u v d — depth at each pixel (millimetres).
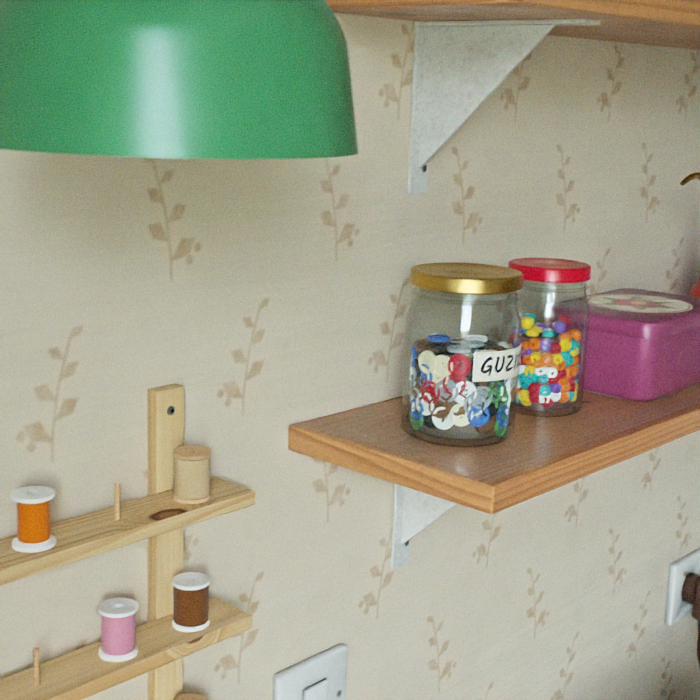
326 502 935
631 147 1196
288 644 930
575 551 1252
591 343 1000
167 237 771
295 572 922
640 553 1369
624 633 1373
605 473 1273
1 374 696
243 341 838
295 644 936
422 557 1046
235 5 444
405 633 1046
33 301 703
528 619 1203
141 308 765
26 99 444
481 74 891
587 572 1280
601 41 1121
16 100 447
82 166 713
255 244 830
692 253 1338
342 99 488
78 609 768
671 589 1433
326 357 906
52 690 707
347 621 981
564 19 827
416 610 1053
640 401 984
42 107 441
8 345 696
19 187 684
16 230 687
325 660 954
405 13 825
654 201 1251
